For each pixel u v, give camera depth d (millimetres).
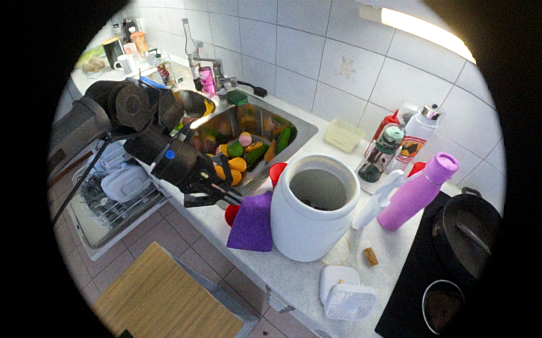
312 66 716
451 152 580
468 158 552
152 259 479
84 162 1806
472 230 524
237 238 447
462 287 428
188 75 1073
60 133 169
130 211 1245
